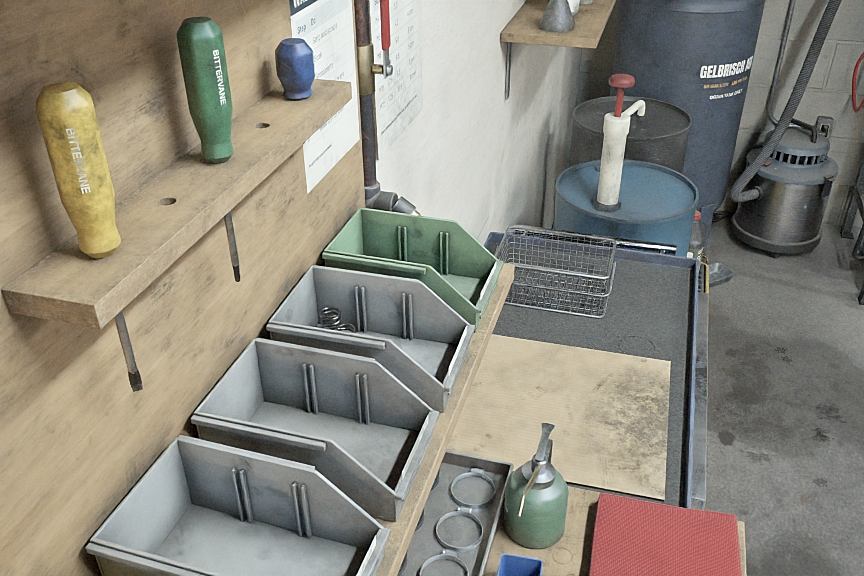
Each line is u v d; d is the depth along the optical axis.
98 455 0.557
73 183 0.443
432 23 1.340
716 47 2.850
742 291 3.236
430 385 0.750
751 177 3.135
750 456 2.463
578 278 1.649
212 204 0.537
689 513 1.078
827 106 3.444
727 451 2.482
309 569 0.611
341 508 0.610
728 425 2.579
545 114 2.796
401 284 0.826
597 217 2.057
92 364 0.536
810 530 2.223
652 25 2.878
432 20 1.337
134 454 0.599
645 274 1.827
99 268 0.467
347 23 0.867
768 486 2.360
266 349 0.738
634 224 2.035
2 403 0.463
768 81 3.458
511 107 2.150
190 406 0.667
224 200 0.552
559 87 3.055
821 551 2.164
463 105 1.630
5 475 0.474
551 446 1.114
